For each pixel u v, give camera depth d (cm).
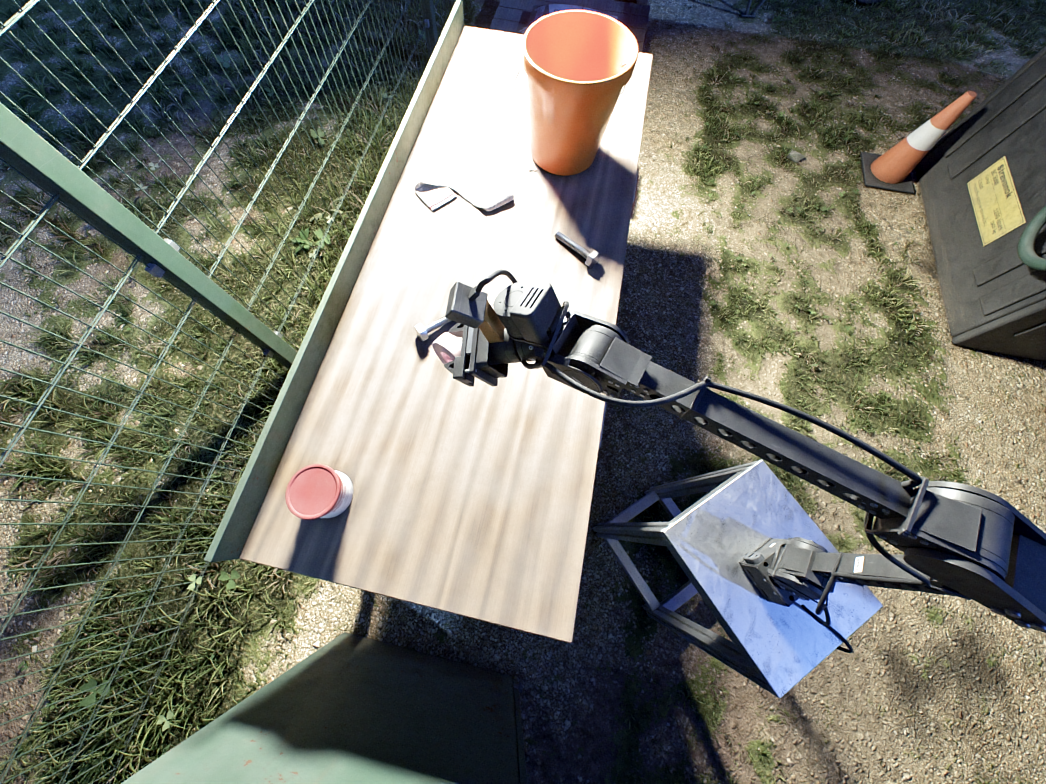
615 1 267.7
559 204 107.5
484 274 99.2
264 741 77.4
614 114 120.4
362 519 78.2
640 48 250.0
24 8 72.6
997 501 37.4
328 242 198.3
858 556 59.1
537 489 80.7
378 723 92.7
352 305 95.6
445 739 92.6
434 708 105.8
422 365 90.2
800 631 81.4
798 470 43.6
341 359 90.5
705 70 259.1
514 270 99.7
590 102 89.1
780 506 90.2
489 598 73.6
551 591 74.1
